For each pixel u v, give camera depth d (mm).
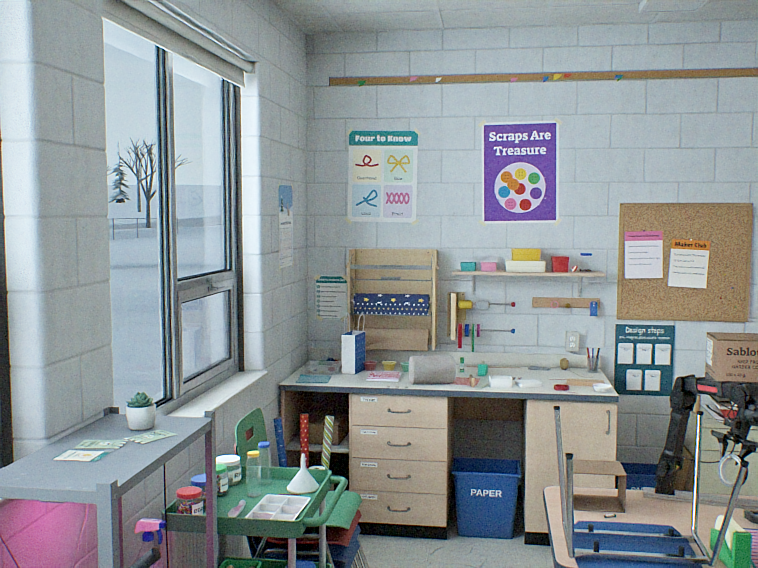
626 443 4886
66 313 2237
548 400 4190
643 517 2832
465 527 4436
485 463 4623
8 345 2139
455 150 4886
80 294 2311
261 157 4060
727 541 2448
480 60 4815
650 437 4862
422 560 4145
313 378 4513
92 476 1859
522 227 4865
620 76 4697
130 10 2759
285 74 4489
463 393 4227
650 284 4768
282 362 4517
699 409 4585
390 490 4357
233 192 4033
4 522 1968
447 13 4453
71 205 2255
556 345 4896
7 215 2111
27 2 2052
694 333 4772
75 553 2305
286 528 2431
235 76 3866
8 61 2074
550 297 4868
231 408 3652
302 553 3033
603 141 4752
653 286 4767
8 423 2159
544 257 4861
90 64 2349
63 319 2222
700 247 4706
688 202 4712
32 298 2118
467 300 4824
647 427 4860
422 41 4855
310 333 5116
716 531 2505
